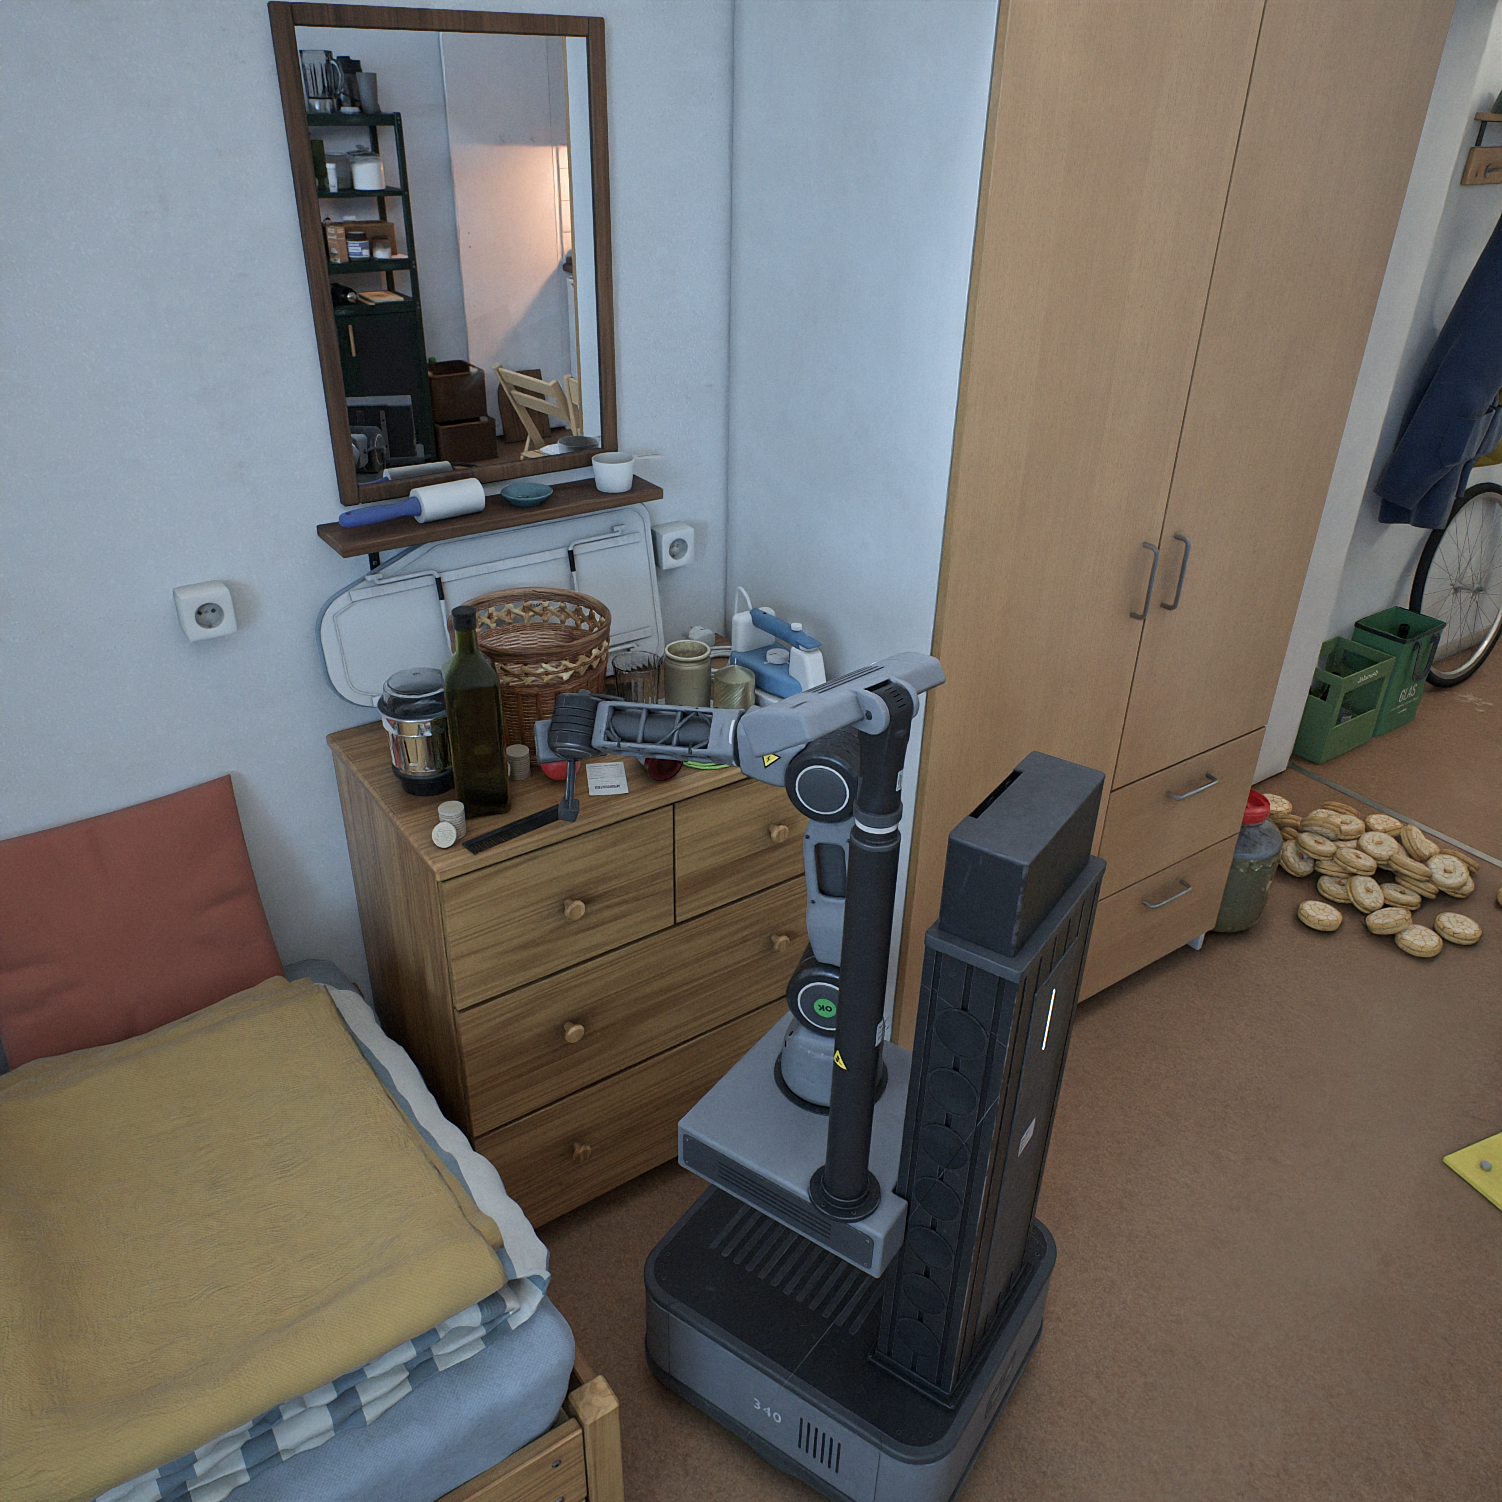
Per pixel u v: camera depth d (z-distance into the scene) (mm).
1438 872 3056
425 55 1627
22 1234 1354
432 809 1762
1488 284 3225
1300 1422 1866
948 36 1530
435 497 1810
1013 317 1657
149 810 1799
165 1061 1618
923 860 2055
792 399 1988
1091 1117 2404
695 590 2282
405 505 1799
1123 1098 2451
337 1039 1673
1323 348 2115
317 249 1641
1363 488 3275
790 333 1946
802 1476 1704
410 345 1775
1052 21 1490
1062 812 1303
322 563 1845
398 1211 1416
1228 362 1975
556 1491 1514
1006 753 2066
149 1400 1206
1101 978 2607
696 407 2116
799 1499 1749
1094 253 1696
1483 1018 2686
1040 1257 1818
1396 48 1893
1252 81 1737
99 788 1791
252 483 1738
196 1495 1272
